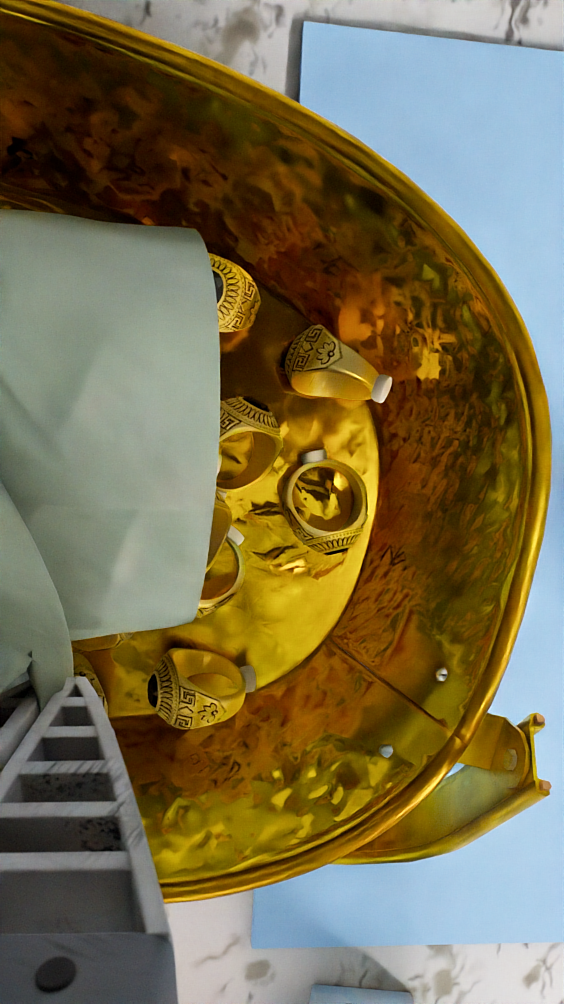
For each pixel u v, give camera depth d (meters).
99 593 0.193
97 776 0.134
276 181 0.202
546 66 0.256
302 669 0.243
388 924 0.277
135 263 0.184
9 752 0.145
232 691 0.242
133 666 0.239
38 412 0.178
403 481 0.235
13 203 0.223
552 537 0.271
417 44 0.250
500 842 0.279
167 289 0.185
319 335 0.216
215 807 0.217
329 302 0.226
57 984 0.090
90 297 0.177
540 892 0.283
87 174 0.216
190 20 0.245
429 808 0.238
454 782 0.230
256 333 0.233
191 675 0.241
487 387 0.207
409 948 0.283
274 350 0.234
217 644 0.241
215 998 0.276
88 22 0.177
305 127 0.185
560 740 0.278
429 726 0.210
